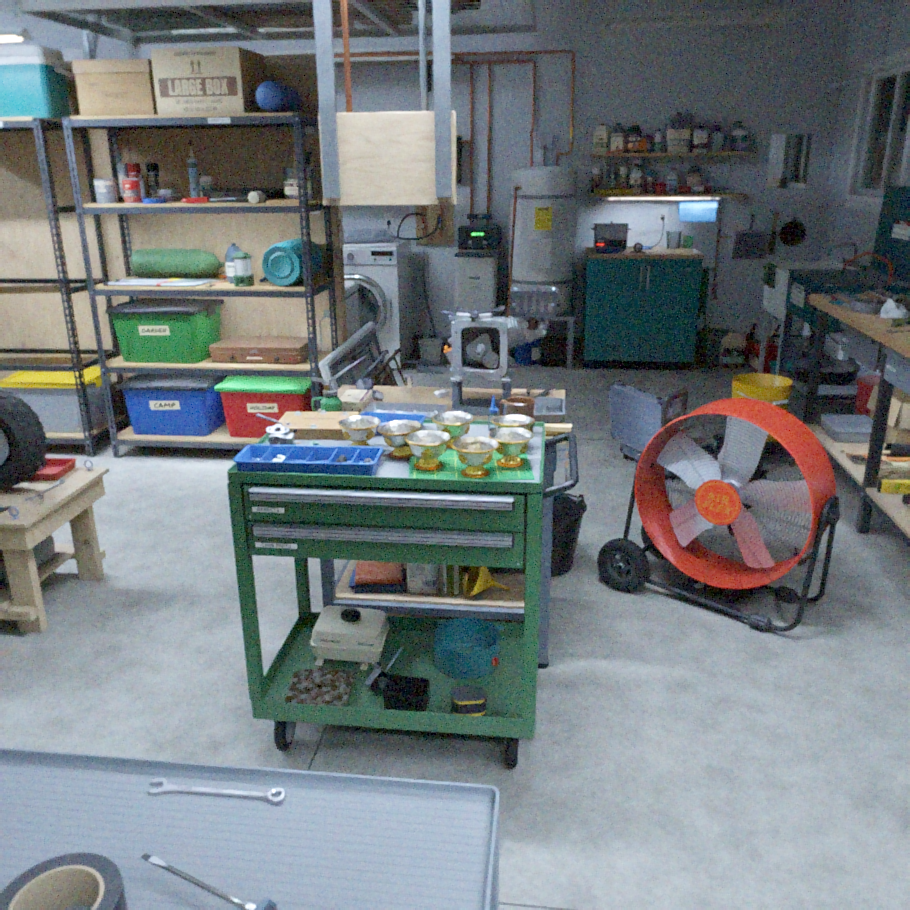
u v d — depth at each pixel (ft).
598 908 6.038
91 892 2.682
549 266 21.047
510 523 6.433
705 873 6.325
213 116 13.293
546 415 8.336
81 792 3.205
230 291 14.197
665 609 10.068
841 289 15.591
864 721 8.021
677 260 20.562
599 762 7.508
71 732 7.980
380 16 14.061
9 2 20.863
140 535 12.241
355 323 17.512
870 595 10.344
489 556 6.549
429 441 6.851
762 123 21.096
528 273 21.303
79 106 15.010
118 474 14.688
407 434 6.834
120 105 13.626
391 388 9.763
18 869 2.857
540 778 7.320
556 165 21.231
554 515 11.394
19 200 15.723
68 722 8.124
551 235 20.903
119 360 15.241
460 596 8.989
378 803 3.134
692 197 21.188
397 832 2.999
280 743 7.511
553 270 21.210
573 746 7.718
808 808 6.950
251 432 15.209
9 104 13.905
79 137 15.194
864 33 19.168
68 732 7.980
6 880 2.813
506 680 7.844
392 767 7.472
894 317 11.812
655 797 7.088
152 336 14.790
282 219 15.233
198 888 2.774
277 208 13.635
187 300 15.593
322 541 6.687
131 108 13.626
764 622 9.473
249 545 6.782
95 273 16.015
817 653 9.137
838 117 20.773
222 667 8.992
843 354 19.868
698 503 9.741
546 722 8.053
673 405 18.518
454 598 8.955
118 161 15.176
